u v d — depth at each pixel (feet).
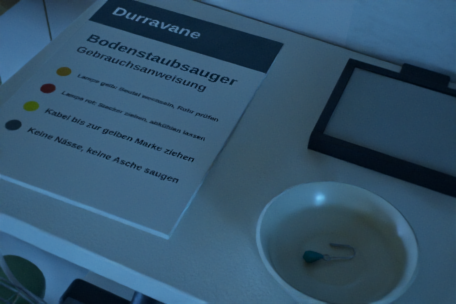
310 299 1.213
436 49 1.774
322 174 1.540
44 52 1.774
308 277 1.313
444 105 1.682
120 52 1.773
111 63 1.740
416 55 1.808
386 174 1.549
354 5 1.795
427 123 1.632
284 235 1.371
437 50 1.775
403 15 1.755
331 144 1.556
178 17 1.898
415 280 1.358
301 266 1.332
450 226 1.460
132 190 1.452
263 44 1.838
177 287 1.310
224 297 1.301
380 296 1.277
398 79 1.737
